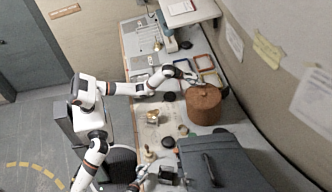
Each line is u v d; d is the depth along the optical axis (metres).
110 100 3.014
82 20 2.562
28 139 3.219
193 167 1.247
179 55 1.904
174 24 1.507
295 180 1.226
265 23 1.017
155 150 1.553
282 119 1.159
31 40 3.067
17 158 3.114
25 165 2.996
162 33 2.038
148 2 2.300
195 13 1.477
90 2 2.405
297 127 1.108
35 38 3.034
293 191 1.209
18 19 2.877
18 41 3.114
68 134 1.736
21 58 3.318
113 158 2.293
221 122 1.453
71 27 2.645
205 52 1.803
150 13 2.347
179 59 1.849
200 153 1.272
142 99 1.828
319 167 1.154
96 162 1.460
